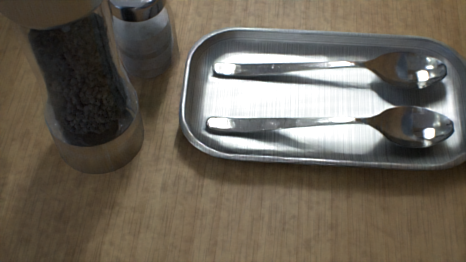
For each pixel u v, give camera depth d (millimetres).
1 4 263
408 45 407
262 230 352
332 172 371
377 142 377
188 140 383
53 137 355
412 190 364
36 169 373
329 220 355
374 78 401
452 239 349
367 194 363
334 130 382
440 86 398
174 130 386
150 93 401
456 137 376
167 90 402
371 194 363
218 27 428
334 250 346
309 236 350
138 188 366
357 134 380
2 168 373
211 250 346
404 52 400
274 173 371
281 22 430
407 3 439
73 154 355
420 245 347
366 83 399
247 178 369
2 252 346
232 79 402
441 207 359
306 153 372
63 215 357
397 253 345
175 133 385
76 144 345
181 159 376
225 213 358
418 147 363
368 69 389
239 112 389
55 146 381
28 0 254
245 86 399
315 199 362
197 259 344
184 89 385
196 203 361
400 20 431
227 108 390
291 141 378
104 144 347
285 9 436
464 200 361
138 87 403
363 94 395
